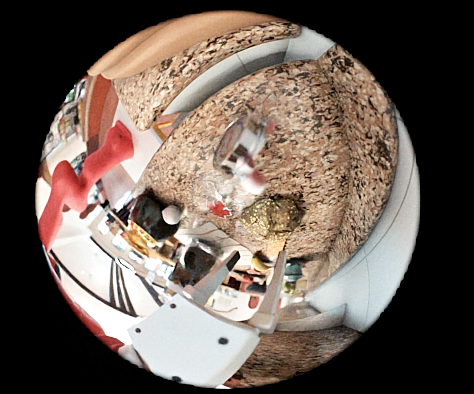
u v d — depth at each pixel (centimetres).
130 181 208.0
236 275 72.0
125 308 132.2
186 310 5.1
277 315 28.0
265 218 17.4
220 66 8.9
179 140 15.3
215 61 6.0
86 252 212.6
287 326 10.7
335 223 16.5
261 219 18.0
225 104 10.2
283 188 16.0
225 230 29.3
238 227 26.5
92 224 505.9
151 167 21.4
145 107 9.9
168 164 19.4
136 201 26.7
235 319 479.5
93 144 129.1
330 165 10.7
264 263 40.5
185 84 8.9
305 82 5.2
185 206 27.3
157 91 8.0
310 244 23.6
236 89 8.6
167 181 22.9
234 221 25.3
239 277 73.7
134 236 23.7
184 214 30.3
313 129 8.9
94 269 181.7
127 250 780.7
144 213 25.6
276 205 16.8
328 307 14.2
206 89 15.8
